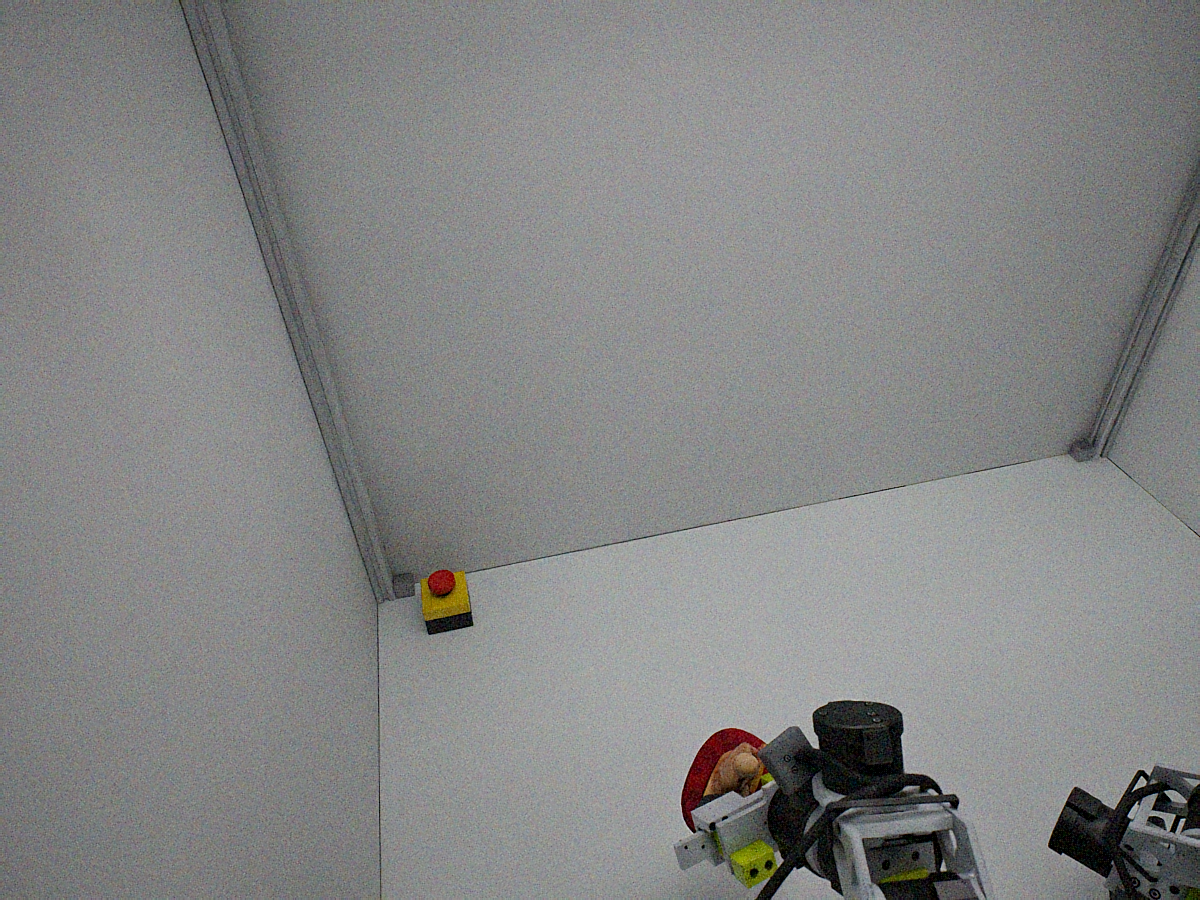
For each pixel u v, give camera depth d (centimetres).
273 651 68.2
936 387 129.9
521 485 122.7
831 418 128.8
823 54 94.0
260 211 88.1
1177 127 110.8
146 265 55.1
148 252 55.9
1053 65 101.3
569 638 119.5
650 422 121.0
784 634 118.2
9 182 39.1
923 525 134.4
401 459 114.9
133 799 40.5
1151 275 125.9
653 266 105.6
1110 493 138.2
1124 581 122.8
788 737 60.9
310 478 94.7
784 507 138.8
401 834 97.4
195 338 62.6
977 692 108.9
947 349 125.6
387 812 99.7
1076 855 71.4
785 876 50.3
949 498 139.3
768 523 136.6
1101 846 69.8
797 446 130.8
